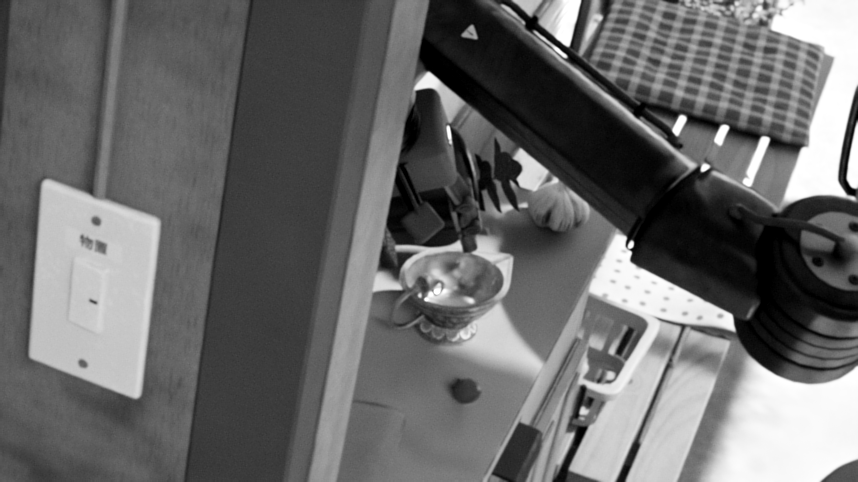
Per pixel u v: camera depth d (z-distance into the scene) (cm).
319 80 93.6
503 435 160.0
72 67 98.5
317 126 94.8
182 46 95.7
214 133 97.4
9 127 101.5
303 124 95.0
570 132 131.0
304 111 94.7
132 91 97.9
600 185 129.8
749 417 308.7
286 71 94.0
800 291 123.9
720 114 301.2
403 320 171.6
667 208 127.7
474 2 135.4
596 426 231.7
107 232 101.1
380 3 92.7
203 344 103.4
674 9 330.0
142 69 97.1
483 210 183.0
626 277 259.8
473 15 134.9
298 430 104.5
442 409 161.6
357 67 92.7
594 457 226.5
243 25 94.0
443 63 135.4
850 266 125.5
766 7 400.7
